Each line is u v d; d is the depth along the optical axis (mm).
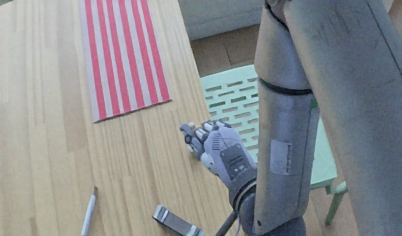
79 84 824
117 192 732
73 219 711
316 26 268
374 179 232
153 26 874
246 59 1729
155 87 814
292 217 453
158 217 676
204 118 790
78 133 780
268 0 312
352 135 247
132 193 732
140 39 861
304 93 362
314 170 1060
